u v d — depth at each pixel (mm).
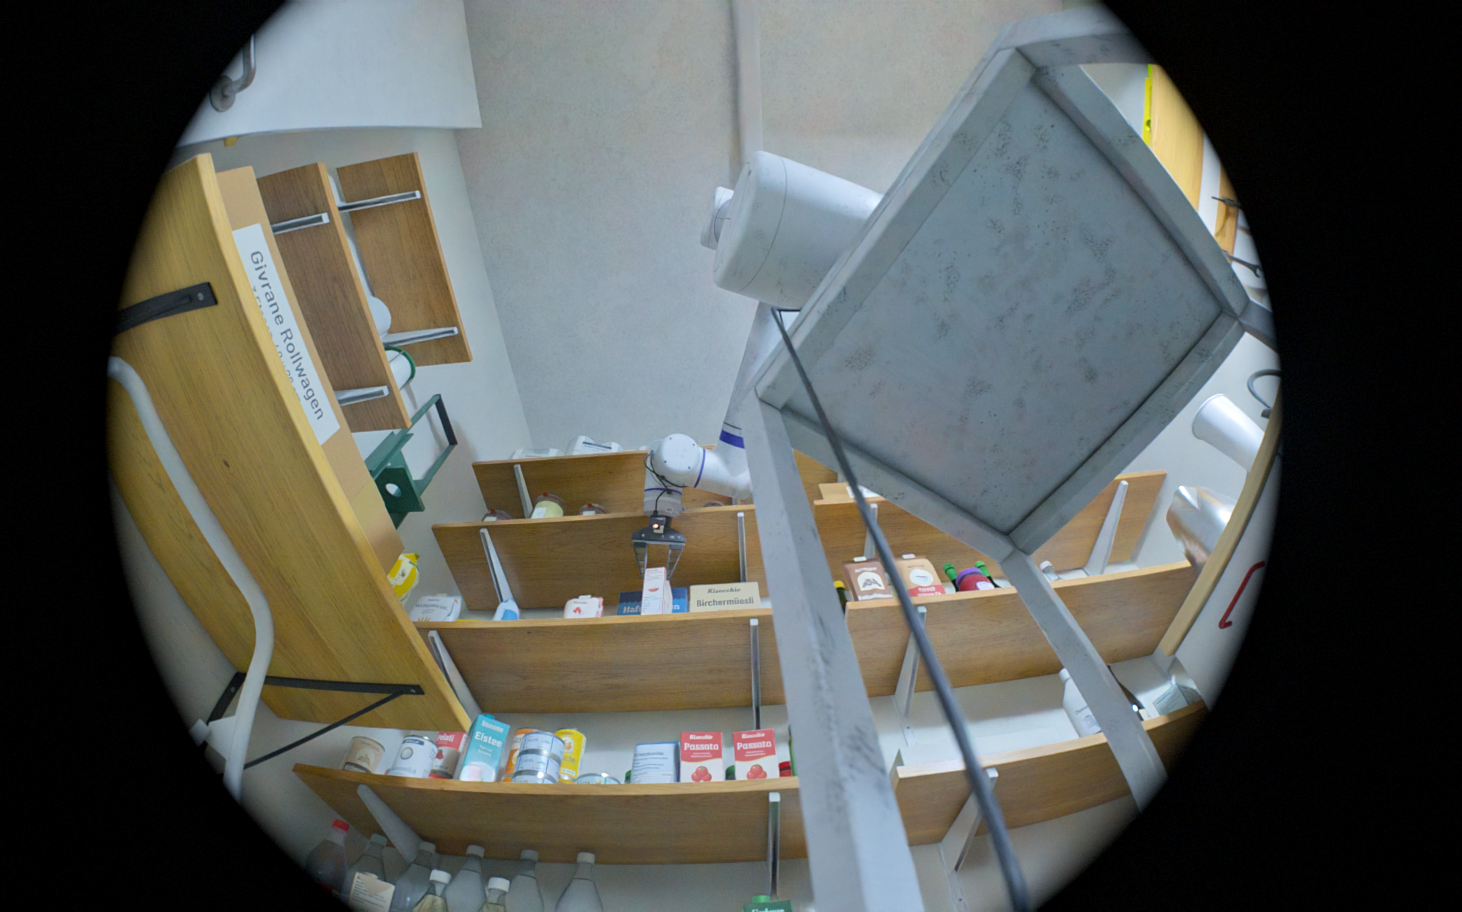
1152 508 1418
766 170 513
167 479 548
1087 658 405
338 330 914
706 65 1617
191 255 415
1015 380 453
